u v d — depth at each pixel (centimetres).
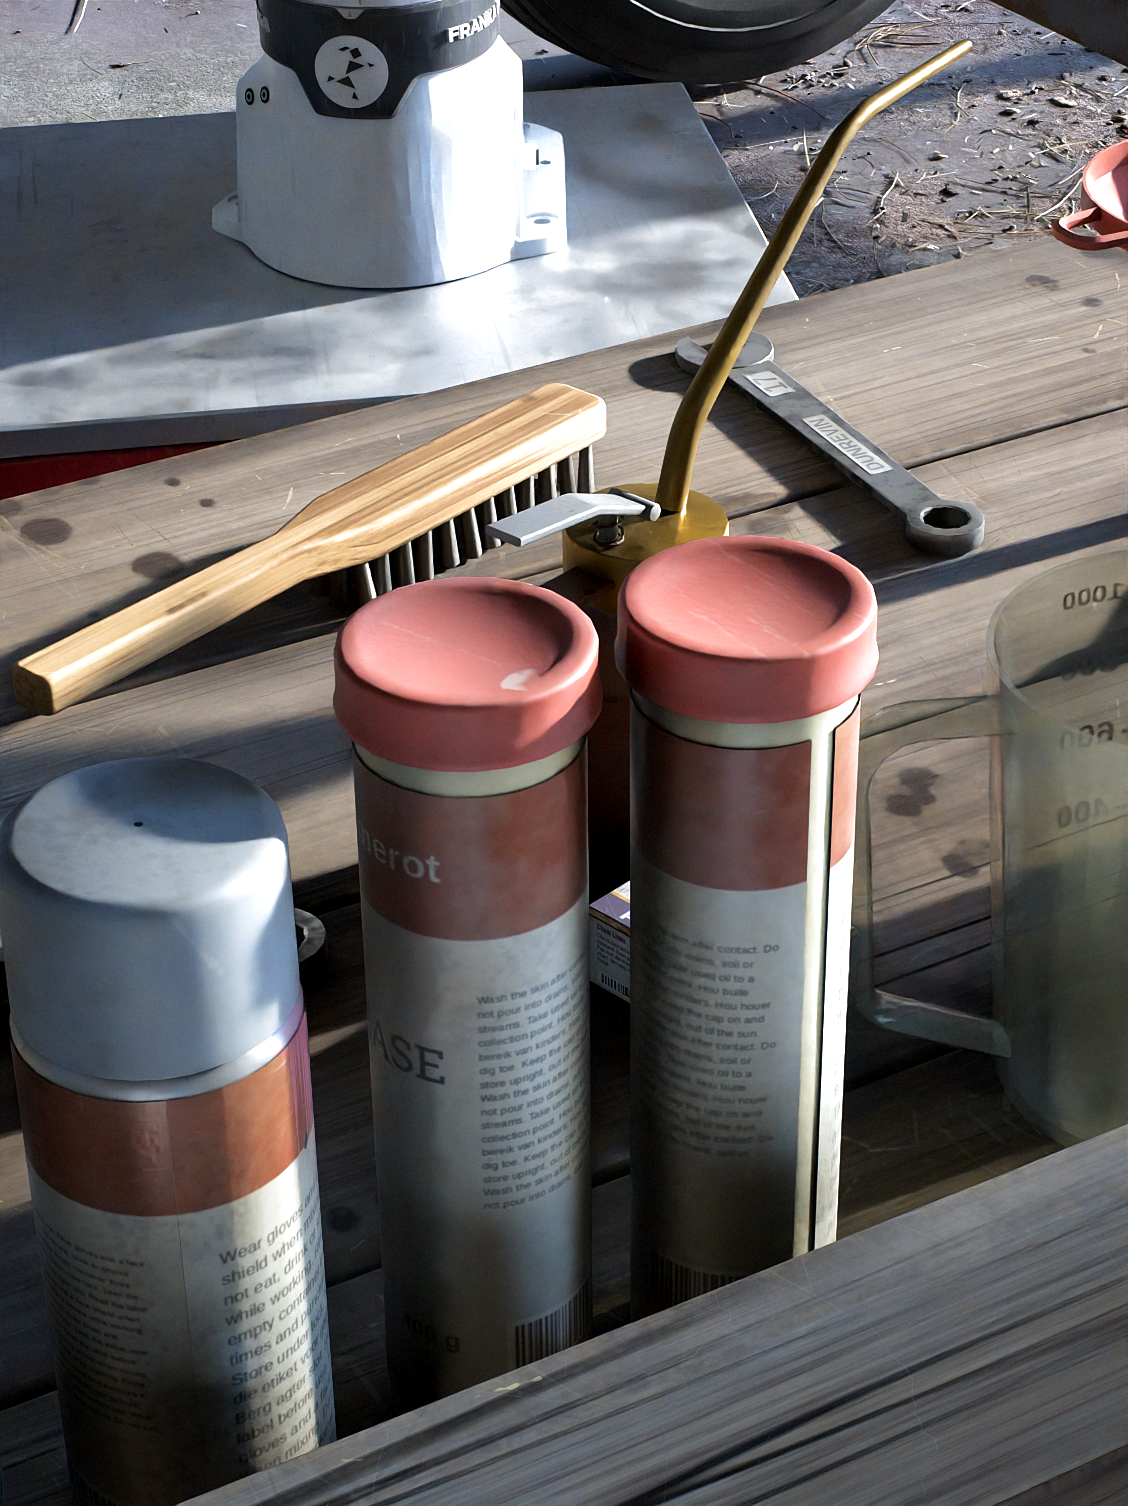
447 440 121.3
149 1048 66.3
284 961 67.8
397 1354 80.1
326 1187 90.0
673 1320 72.0
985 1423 77.2
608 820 99.1
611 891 100.6
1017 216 368.2
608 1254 87.4
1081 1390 78.6
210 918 65.1
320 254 157.4
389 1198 77.3
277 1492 67.6
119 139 175.0
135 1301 70.0
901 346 137.2
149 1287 69.7
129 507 125.2
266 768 108.9
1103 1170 76.4
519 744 68.7
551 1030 73.8
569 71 410.5
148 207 166.6
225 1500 67.4
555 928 72.3
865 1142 91.4
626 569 95.7
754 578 72.7
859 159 383.5
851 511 124.5
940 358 136.2
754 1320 72.0
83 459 146.3
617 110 177.9
